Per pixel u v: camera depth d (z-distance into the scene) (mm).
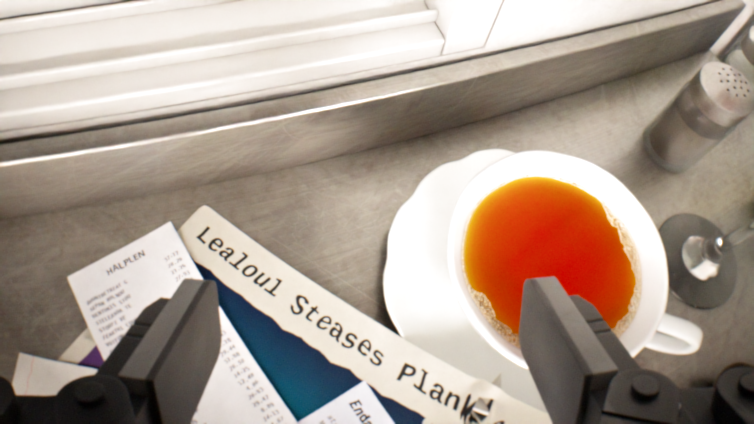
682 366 206
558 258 199
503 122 311
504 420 169
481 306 180
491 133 303
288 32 230
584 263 199
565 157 227
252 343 193
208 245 223
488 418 170
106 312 187
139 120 212
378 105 246
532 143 302
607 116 327
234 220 236
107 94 195
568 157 227
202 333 88
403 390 179
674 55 369
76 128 199
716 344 215
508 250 199
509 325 175
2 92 183
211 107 224
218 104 224
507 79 279
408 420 171
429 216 244
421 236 235
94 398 54
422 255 229
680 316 227
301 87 239
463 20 247
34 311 177
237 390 176
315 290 214
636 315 181
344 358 190
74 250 204
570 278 193
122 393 58
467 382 178
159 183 228
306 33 232
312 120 234
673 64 377
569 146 304
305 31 233
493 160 270
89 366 167
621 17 315
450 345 198
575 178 228
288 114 225
